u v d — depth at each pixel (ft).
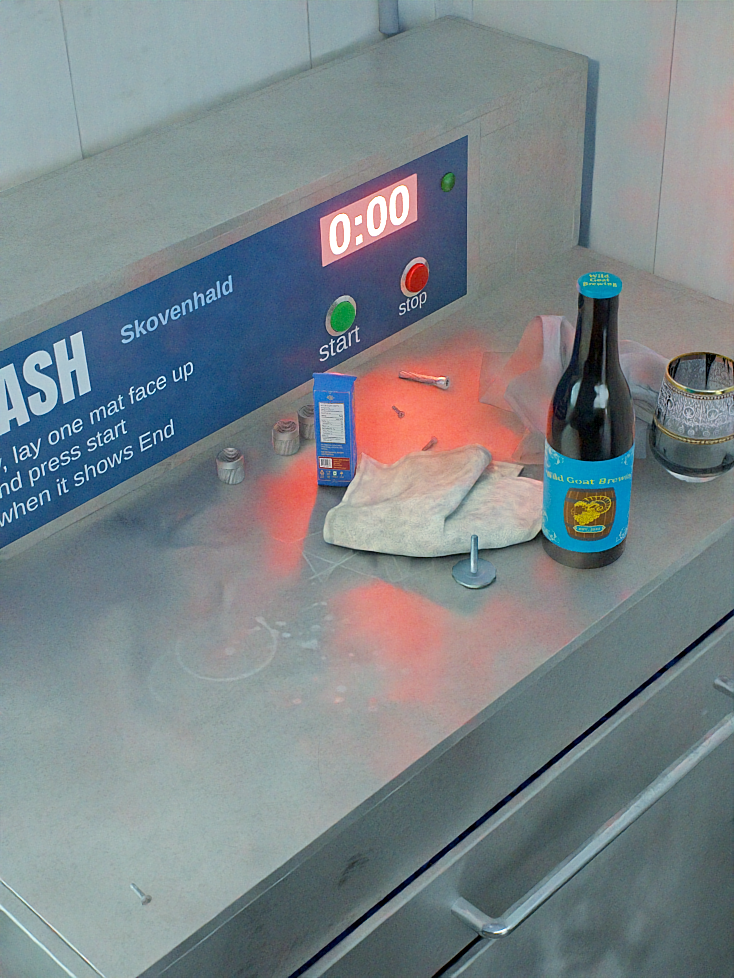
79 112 4.987
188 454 4.852
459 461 4.653
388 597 4.302
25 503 4.452
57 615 4.288
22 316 4.177
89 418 4.495
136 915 3.463
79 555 4.497
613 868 4.852
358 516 4.467
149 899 3.487
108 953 3.384
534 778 4.482
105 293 4.352
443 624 4.205
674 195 5.663
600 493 4.206
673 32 5.366
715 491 4.641
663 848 5.082
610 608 4.235
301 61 5.581
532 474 4.741
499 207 5.474
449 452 4.705
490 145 5.300
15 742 3.904
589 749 4.388
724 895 5.687
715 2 5.194
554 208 5.711
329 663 4.096
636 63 5.531
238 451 4.755
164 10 5.063
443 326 5.463
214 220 4.566
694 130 5.476
